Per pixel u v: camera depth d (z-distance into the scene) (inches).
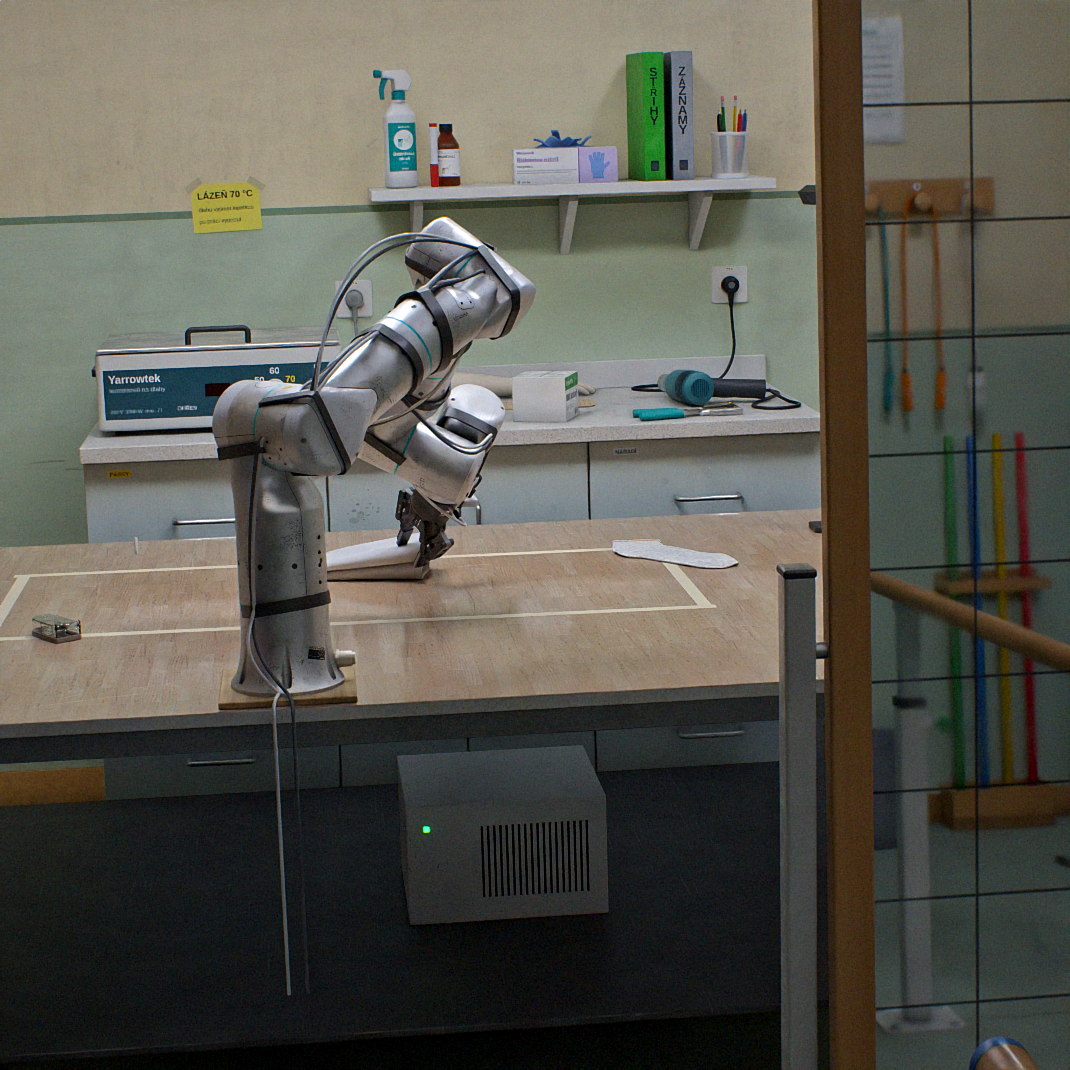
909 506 76.92
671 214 196.44
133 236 192.08
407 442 138.38
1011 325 76.43
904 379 76.31
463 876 142.31
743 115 189.89
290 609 120.95
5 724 118.89
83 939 141.67
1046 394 76.88
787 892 78.31
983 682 78.02
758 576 150.15
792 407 180.97
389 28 191.06
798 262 198.37
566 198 189.14
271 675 119.99
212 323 194.13
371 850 157.26
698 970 133.72
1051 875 79.22
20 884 152.23
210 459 173.46
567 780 145.55
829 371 75.58
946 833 78.62
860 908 78.21
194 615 143.46
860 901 78.17
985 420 76.78
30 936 142.43
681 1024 148.43
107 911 146.58
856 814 77.74
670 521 170.76
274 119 191.48
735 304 198.49
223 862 155.61
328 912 145.29
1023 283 76.28
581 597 145.37
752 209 197.08
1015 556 77.53
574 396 179.87
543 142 188.71
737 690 122.72
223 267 193.35
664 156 186.84
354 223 193.79
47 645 136.42
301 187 192.77
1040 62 75.34
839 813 77.67
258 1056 145.31
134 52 189.27
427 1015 128.26
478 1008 129.05
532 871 142.71
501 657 130.16
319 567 121.96
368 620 140.61
